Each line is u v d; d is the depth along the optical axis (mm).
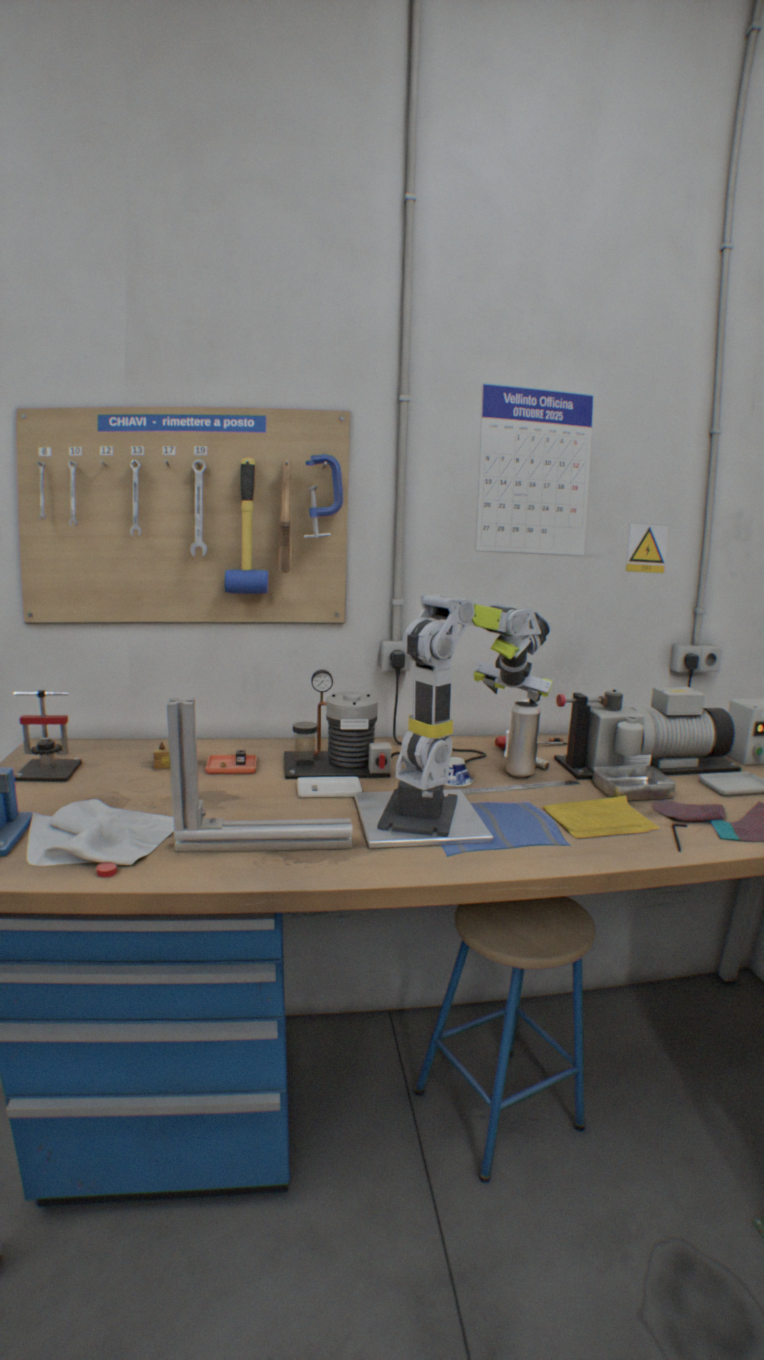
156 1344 1063
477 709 1789
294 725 1498
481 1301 1140
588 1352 1069
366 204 1458
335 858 1108
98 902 966
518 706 1465
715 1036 1831
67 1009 1130
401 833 1178
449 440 1618
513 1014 1355
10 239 1371
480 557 1696
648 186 1525
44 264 1394
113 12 1296
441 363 1571
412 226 1464
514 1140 1499
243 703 1701
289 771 1466
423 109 1420
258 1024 1176
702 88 1486
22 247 1379
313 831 1125
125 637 1623
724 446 1712
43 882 976
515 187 1489
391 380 1566
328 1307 1125
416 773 1262
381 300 1517
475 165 1465
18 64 1294
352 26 1359
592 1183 1378
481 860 1113
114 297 1435
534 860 1114
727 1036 1829
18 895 947
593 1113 1575
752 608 1835
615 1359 1062
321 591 1650
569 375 1616
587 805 1330
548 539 1707
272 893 1000
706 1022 1893
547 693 1388
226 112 1368
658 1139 1488
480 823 1225
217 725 1705
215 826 1104
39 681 1617
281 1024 1194
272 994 1175
